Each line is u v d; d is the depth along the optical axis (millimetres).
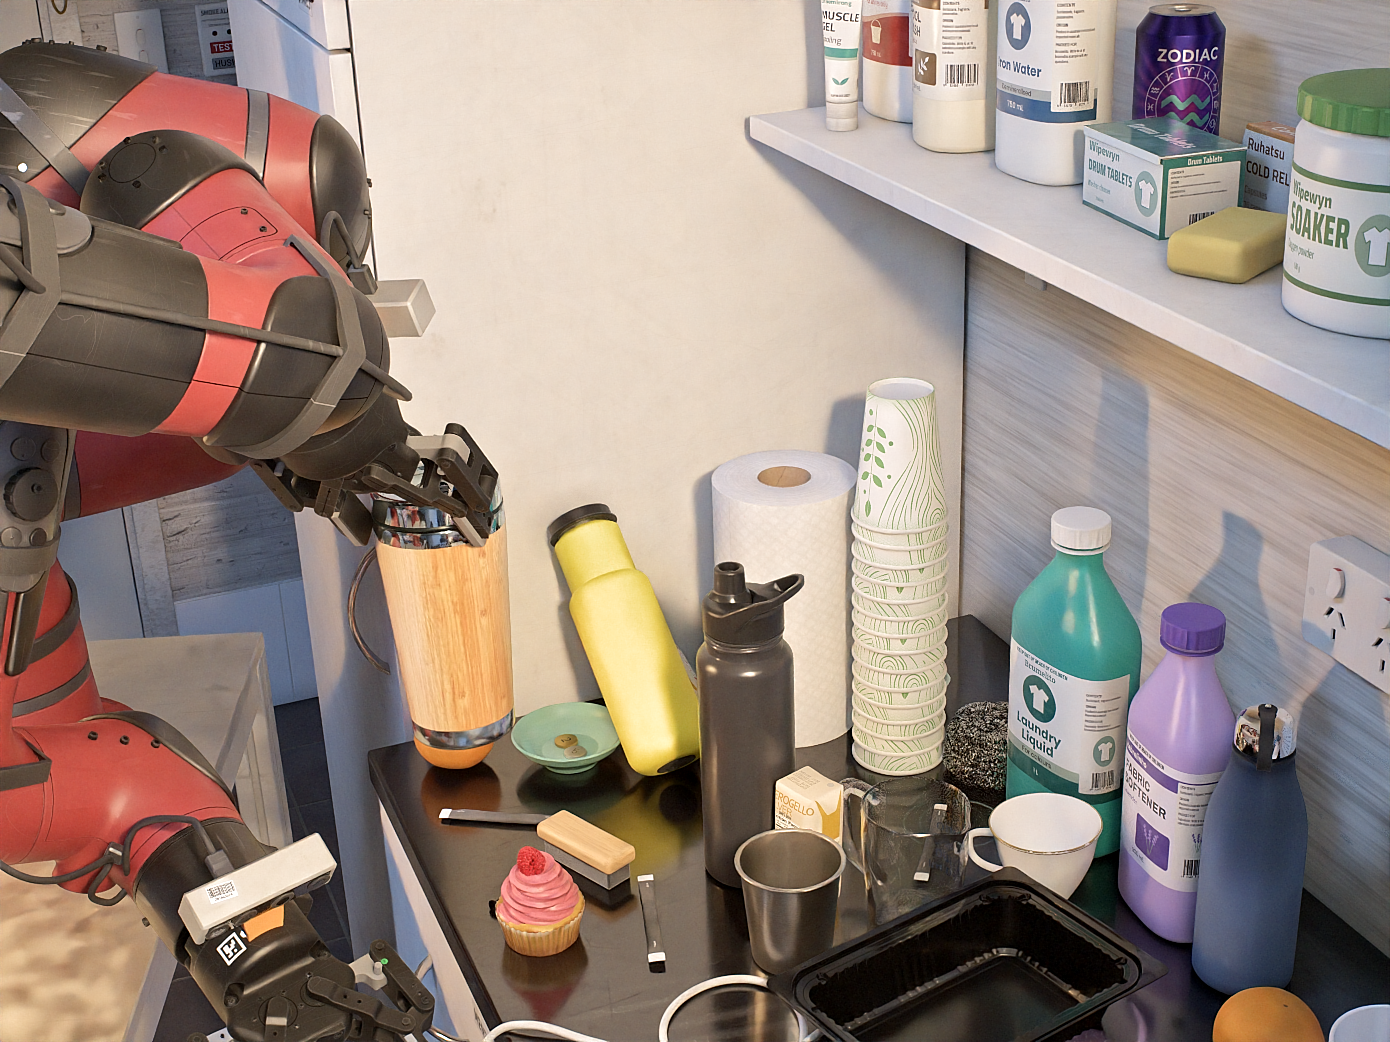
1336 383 965
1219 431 1447
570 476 1687
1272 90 1316
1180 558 1528
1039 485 1718
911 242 1730
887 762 1613
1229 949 1313
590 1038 1308
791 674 1419
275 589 3516
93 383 756
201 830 1131
